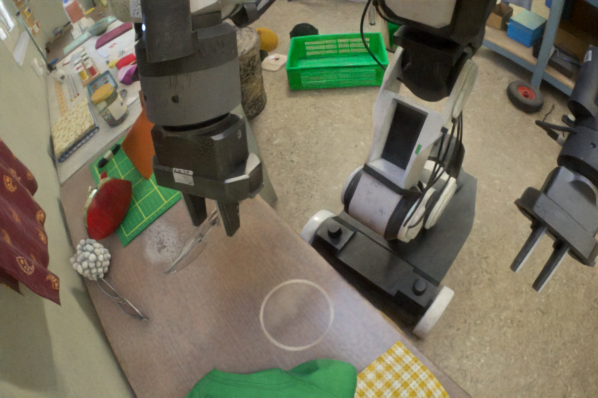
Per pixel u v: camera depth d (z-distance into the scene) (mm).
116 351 441
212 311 460
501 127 1545
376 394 359
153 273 510
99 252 501
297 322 432
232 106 263
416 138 675
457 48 503
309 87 1926
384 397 355
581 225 247
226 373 393
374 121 677
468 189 1196
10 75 727
